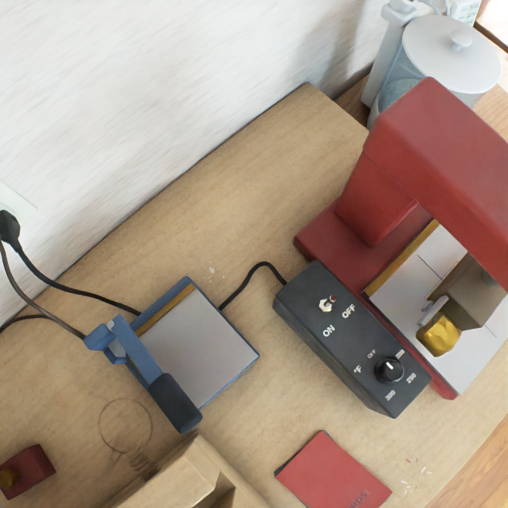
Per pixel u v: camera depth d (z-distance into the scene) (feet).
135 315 1.803
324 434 1.622
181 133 1.725
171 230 1.918
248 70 1.693
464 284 1.323
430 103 1.063
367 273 1.709
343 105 2.495
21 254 1.201
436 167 1.007
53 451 1.621
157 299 1.823
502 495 3.985
